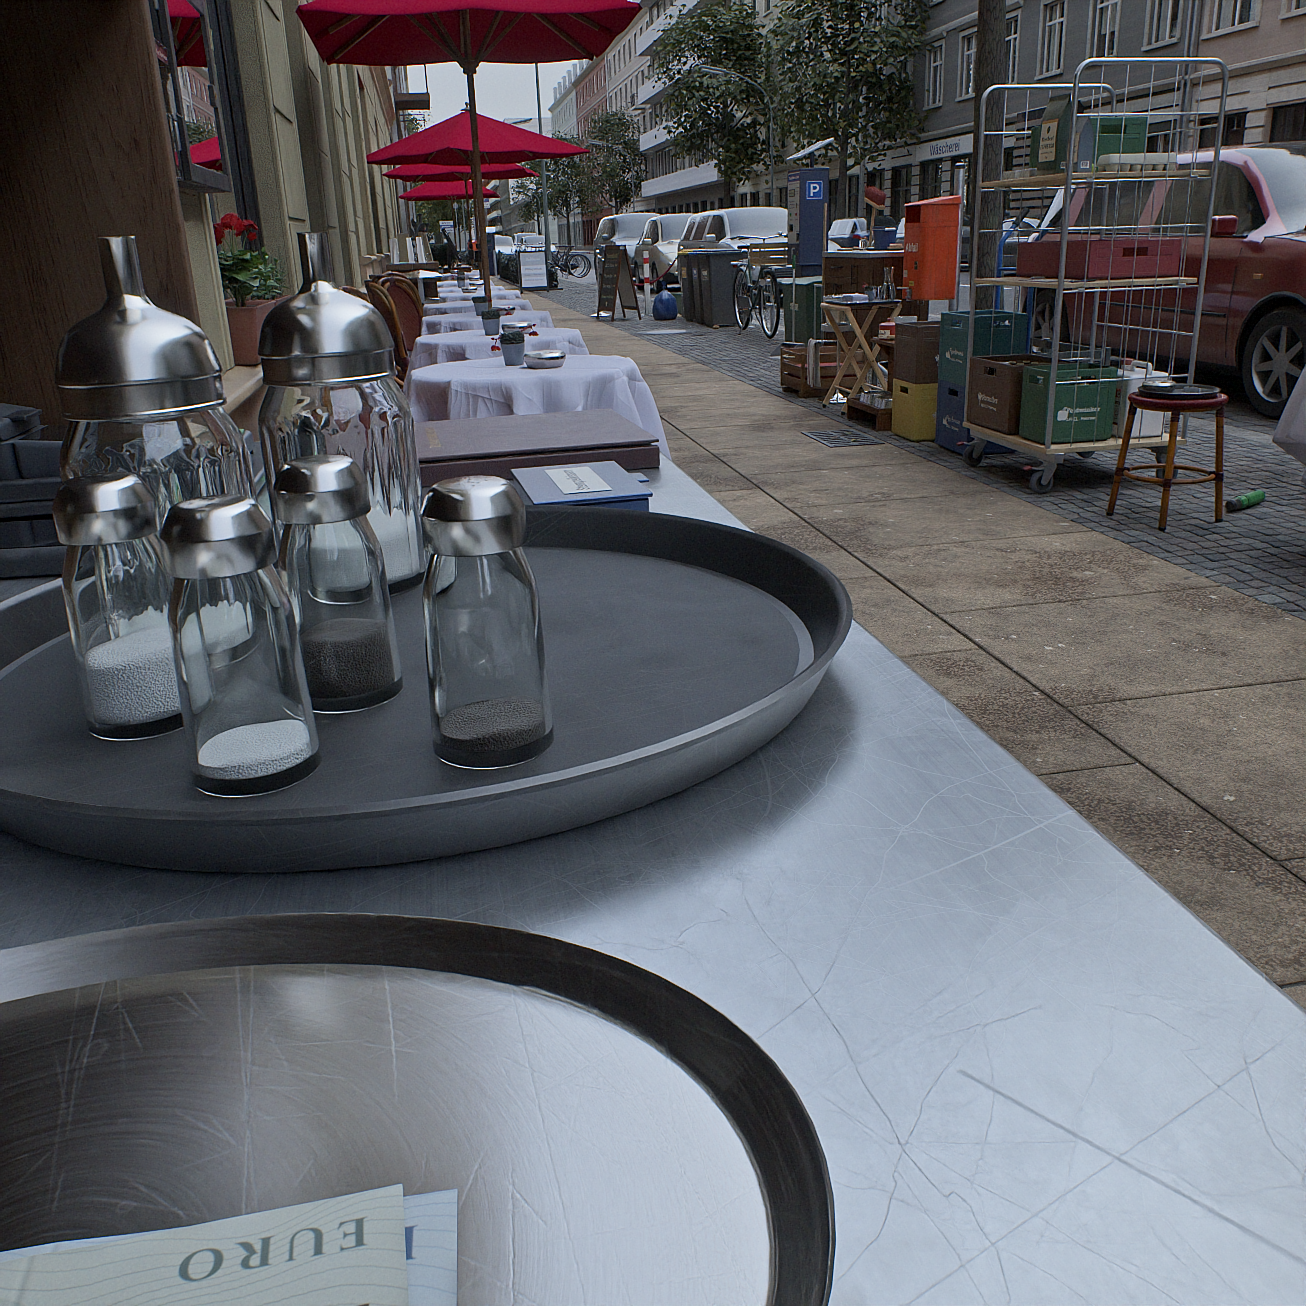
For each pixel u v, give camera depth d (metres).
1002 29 6.535
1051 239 8.350
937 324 6.097
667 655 0.447
